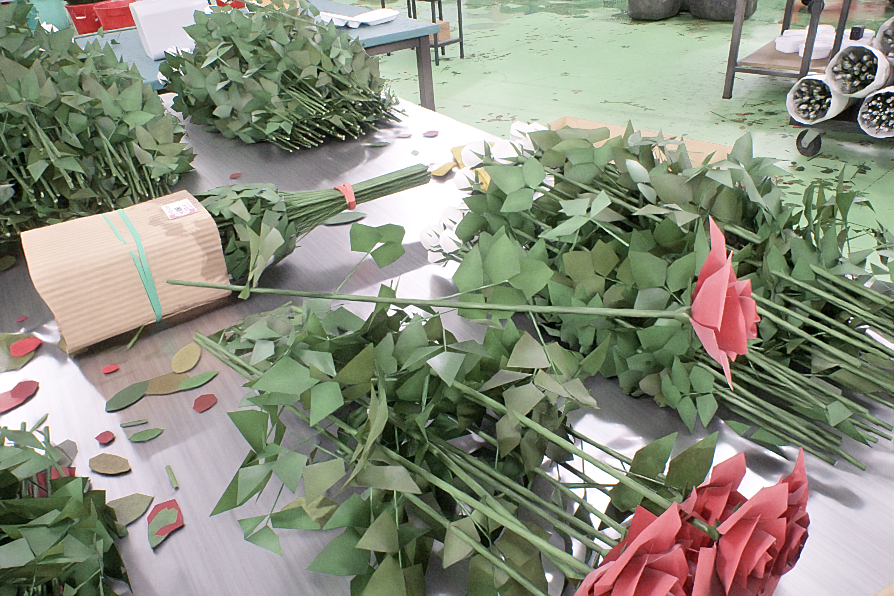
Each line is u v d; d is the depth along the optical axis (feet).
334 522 1.433
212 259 2.597
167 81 5.152
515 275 1.620
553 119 12.657
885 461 1.805
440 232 2.722
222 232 3.041
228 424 2.114
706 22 18.916
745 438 1.844
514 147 2.635
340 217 3.345
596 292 2.140
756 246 2.364
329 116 4.170
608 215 2.318
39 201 3.339
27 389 2.330
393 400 1.844
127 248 2.430
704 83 13.944
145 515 1.826
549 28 19.721
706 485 1.459
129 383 2.329
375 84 4.866
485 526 1.370
